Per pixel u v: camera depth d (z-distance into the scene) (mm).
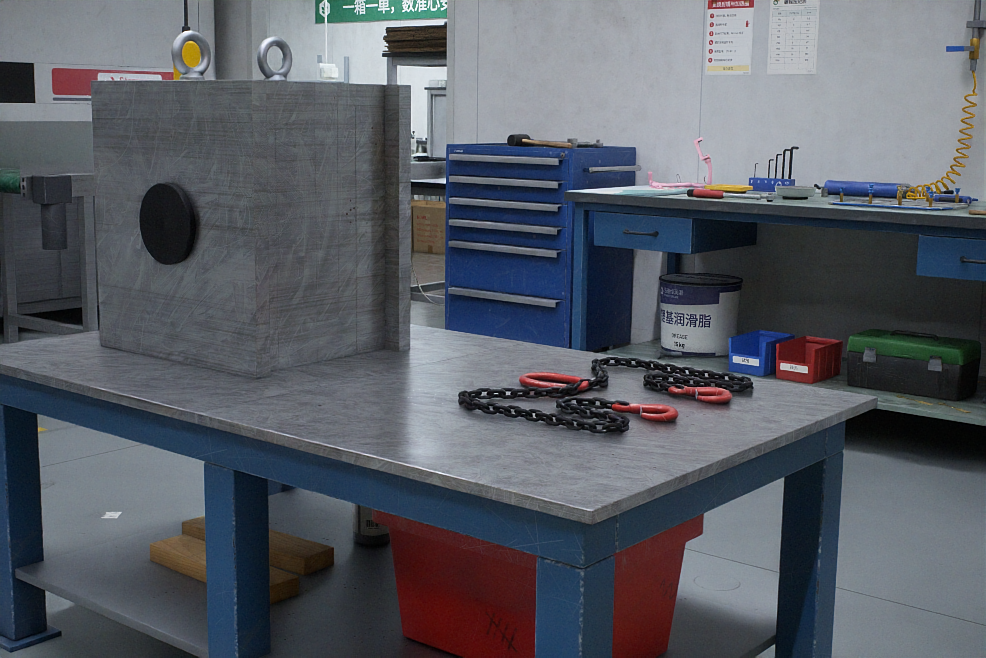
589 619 1752
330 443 1965
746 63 5177
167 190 2494
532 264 5389
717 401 2252
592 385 2364
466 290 5593
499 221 5474
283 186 2464
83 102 6402
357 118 2594
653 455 1921
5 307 5219
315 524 2996
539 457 1902
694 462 1886
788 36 5050
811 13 4979
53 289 6430
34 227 6310
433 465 1852
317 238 2548
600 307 5468
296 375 2457
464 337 2888
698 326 4980
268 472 2114
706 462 1887
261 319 2407
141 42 6621
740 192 4836
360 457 1913
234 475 2178
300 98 2472
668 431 2066
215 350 2483
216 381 2394
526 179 5357
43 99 6232
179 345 2553
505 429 2065
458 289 5621
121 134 2590
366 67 16277
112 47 6493
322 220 2552
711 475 1972
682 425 2107
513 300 5432
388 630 2395
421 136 15831
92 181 4802
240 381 2397
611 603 1791
